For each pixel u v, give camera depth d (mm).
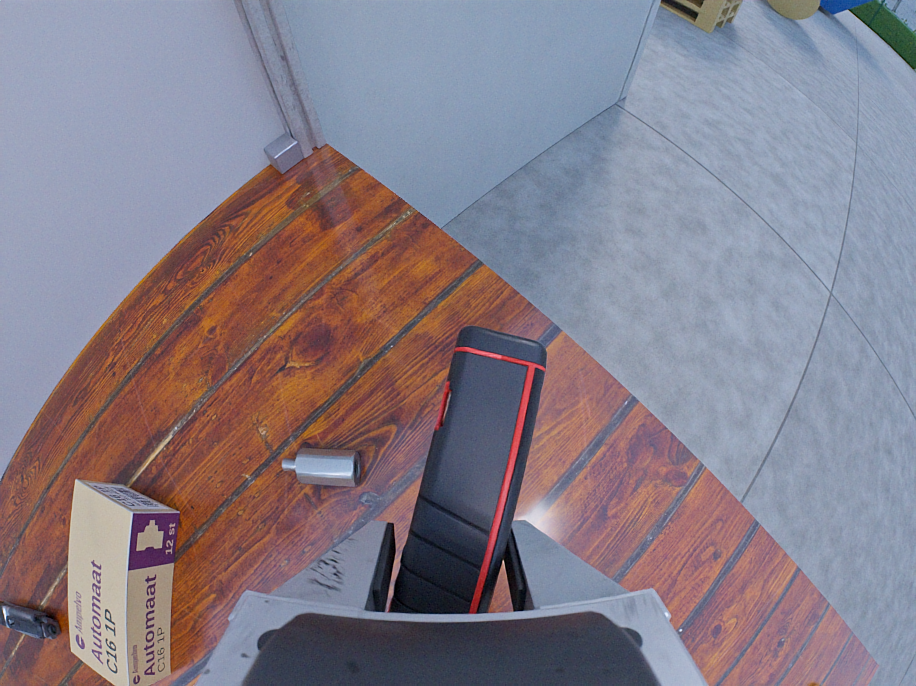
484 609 92
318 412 398
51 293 327
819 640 283
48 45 152
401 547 355
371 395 404
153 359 415
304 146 494
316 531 358
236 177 481
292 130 462
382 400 403
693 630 314
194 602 323
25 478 349
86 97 229
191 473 372
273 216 479
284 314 433
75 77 202
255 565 343
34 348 337
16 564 298
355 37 541
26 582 291
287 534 356
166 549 325
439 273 449
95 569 253
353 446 387
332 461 351
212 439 386
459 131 982
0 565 290
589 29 972
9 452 349
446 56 725
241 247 465
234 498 366
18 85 151
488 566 94
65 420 384
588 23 942
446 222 1319
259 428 391
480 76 854
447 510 98
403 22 578
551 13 807
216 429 390
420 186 1052
